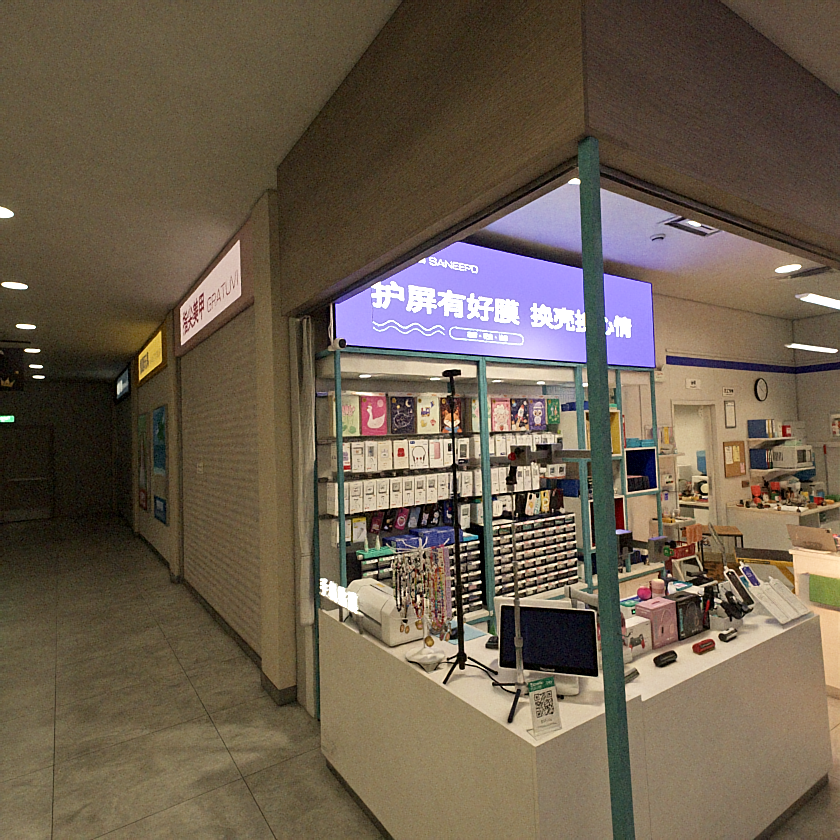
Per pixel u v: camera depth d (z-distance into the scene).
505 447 4.033
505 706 1.875
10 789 2.861
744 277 5.279
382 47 2.302
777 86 2.084
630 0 1.567
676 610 2.415
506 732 1.694
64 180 3.528
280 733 3.232
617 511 4.590
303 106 2.808
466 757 1.863
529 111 1.592
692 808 2.013
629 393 5.409
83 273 5.391
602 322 1.439
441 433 3.977
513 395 4.156
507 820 1.696
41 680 4.145
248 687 3.843
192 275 5.535
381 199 2.322
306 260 3.035
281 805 2.612
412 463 3.537
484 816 1.788
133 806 2.666
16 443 13.433
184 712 3.537
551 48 1.522
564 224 3.732
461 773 1.887
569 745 1.672
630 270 4.878
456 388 4.079
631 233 3.959
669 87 1.665
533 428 4.248
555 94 1.509
